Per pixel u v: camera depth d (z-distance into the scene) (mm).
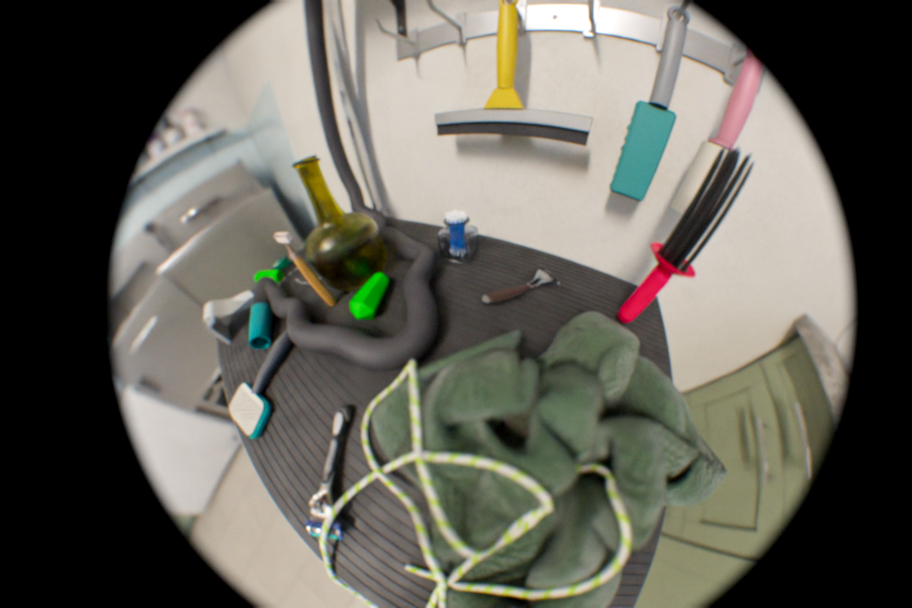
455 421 138
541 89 168
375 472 119
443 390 139
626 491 73
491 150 276
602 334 165
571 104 170
